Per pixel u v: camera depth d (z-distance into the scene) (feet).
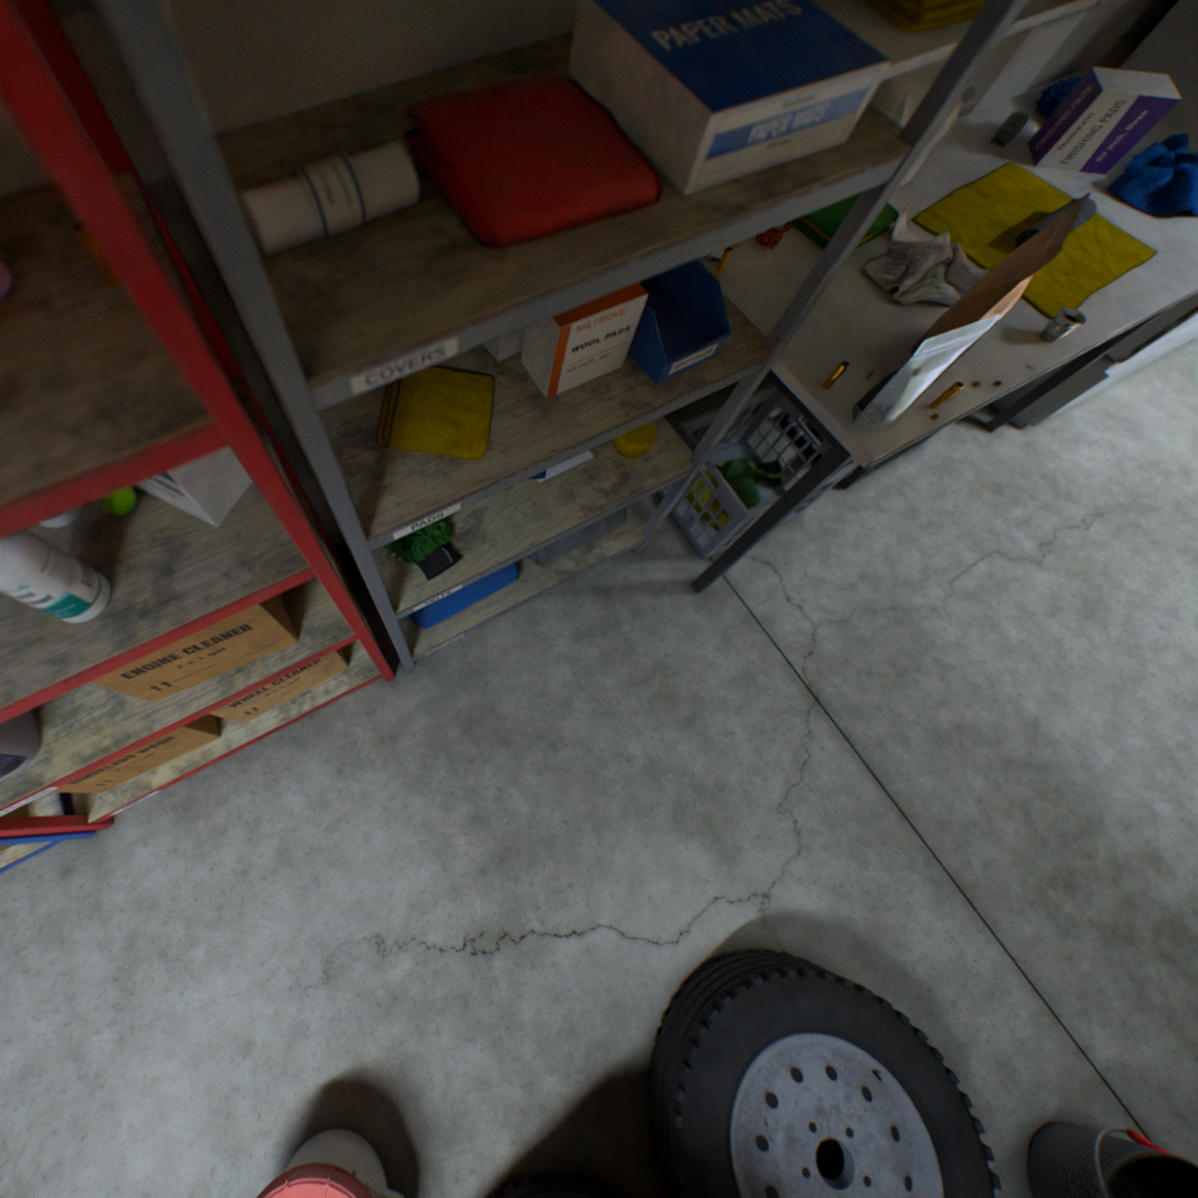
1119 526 6.625
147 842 5.215
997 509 6.706
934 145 4.426
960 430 7.167
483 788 5.423
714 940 4.937
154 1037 4.638
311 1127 4.419
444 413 3.327
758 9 2.342
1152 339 5.819
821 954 4.901
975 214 4.483
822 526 6.597
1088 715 5.742
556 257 2.160
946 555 6.457
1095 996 4.794
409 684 5.820
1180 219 4.494
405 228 2.220
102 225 1.223
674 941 4.932
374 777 5.456
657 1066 4.419
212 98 2.368
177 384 1.899
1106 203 4.566
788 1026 4.121
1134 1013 4.749
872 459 3.555
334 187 2.012
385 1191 3.878
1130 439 7.130
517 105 2.322
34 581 2.427
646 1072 4.569
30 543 2.374
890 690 5.830
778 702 5.772
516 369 3.531
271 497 2.307
